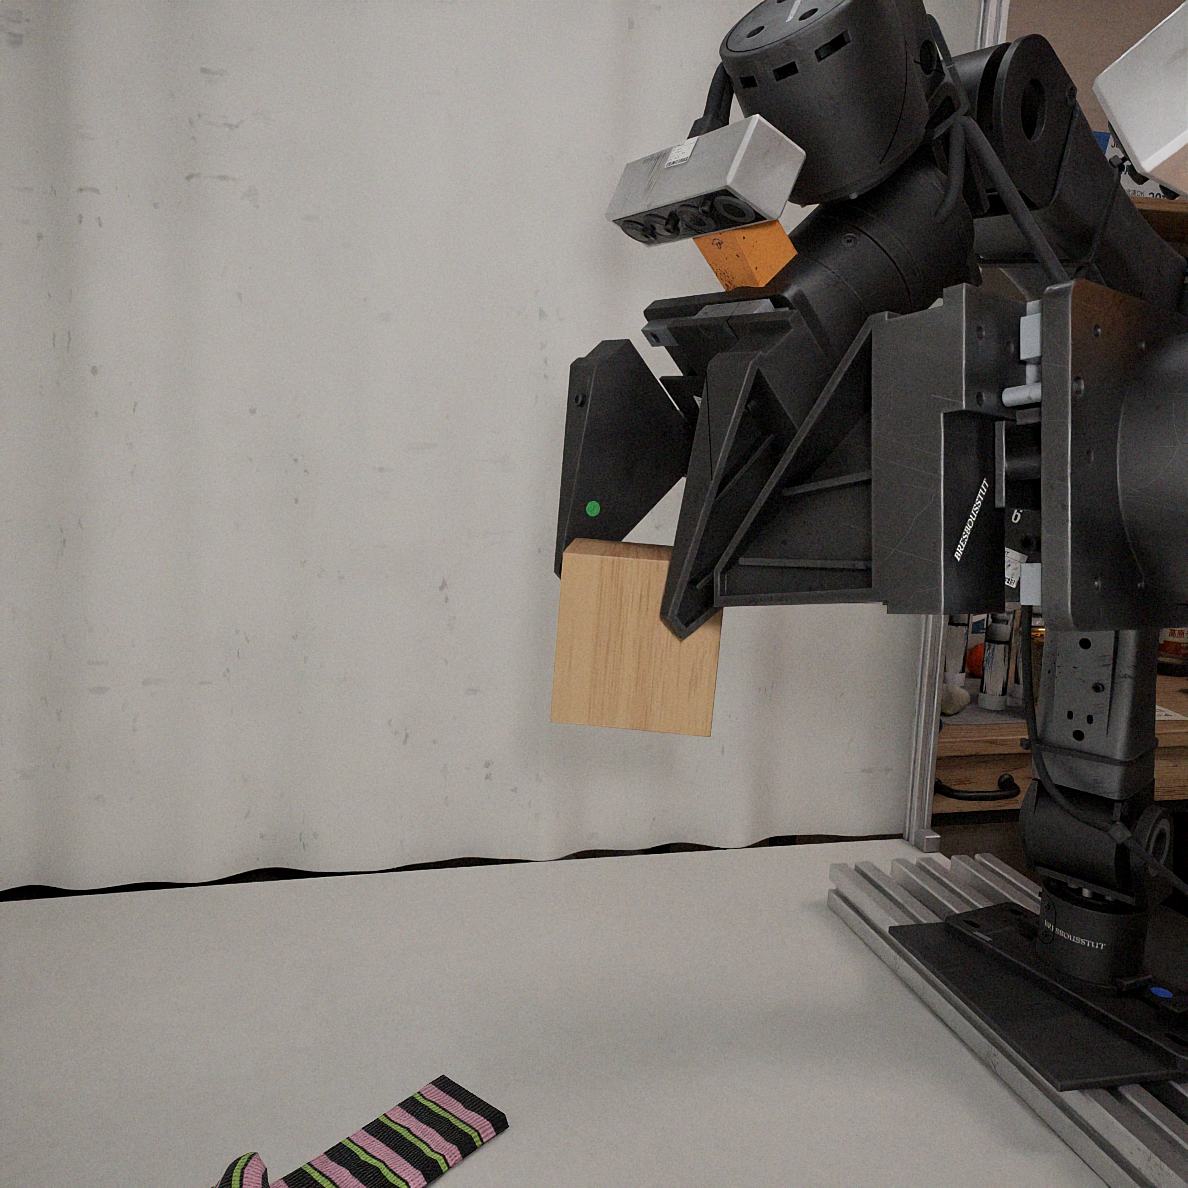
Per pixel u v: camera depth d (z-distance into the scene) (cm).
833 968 80.9
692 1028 72.1
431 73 85.9
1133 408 22.2
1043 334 21.5
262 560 90.7
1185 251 171.3
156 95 82.9
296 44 84.3
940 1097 65.8
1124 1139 57.4
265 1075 65.6
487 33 86.9
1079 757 64.9
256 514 89.7
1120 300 22.4
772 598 27.2
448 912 87.8
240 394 87.4
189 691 89.7
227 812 92.5
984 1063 69.5
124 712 88.9
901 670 105.9
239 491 88.6
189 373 86.0
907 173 40.1
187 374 86.0
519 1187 56.7
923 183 39.9
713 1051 69.5
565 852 100.1
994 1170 59.6
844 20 34.6
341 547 90.8
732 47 37.4
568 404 44.4
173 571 88.4
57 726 88.5
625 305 94.2
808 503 27.6
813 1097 65.2
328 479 89.9
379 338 88.2
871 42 35.3
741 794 102.7
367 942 82.4
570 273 91.2
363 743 93.4
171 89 82.9
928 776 105.1
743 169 34.0
